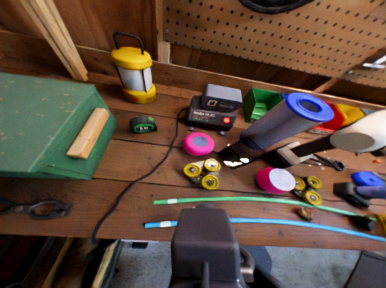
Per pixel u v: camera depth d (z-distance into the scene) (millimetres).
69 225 257
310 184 371
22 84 231
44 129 193
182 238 64
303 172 421
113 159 341
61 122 204
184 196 322
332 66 420
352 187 372
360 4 288
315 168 438
